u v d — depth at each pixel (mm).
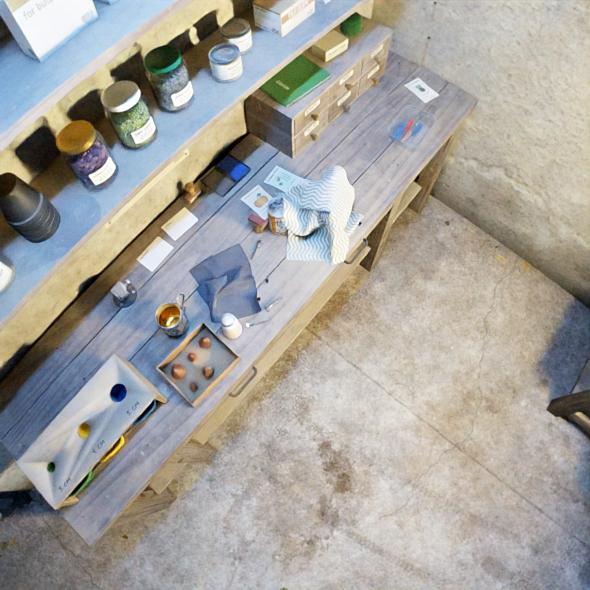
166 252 1396
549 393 1975
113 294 1281
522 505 1795
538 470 1847
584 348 2046
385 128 1555
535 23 1268
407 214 2354
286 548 1781
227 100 1001
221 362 1259
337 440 1946
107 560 1771
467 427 1940
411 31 1646
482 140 1841
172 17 969
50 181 938
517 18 1299
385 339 2108
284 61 1050
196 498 1870
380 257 2266
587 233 1784
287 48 1063
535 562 1697
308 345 2111
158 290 1351
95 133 816
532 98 1502
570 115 1437
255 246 1394
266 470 1908
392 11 1626
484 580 1686
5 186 751
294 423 1981
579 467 1837
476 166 1988
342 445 1937
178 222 1435
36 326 1278
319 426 1972
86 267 1317
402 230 2319
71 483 1020
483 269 2223
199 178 1522
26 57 647
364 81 1558
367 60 1462
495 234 2255
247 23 1025
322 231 1388
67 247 872
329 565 1748
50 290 1238
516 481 1836
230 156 1511
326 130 1557
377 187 1460
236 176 1478
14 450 1179
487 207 2145
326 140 1540
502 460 1875
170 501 1791
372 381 2038
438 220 2336
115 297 1341
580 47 1219
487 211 2168
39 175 946
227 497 1869
